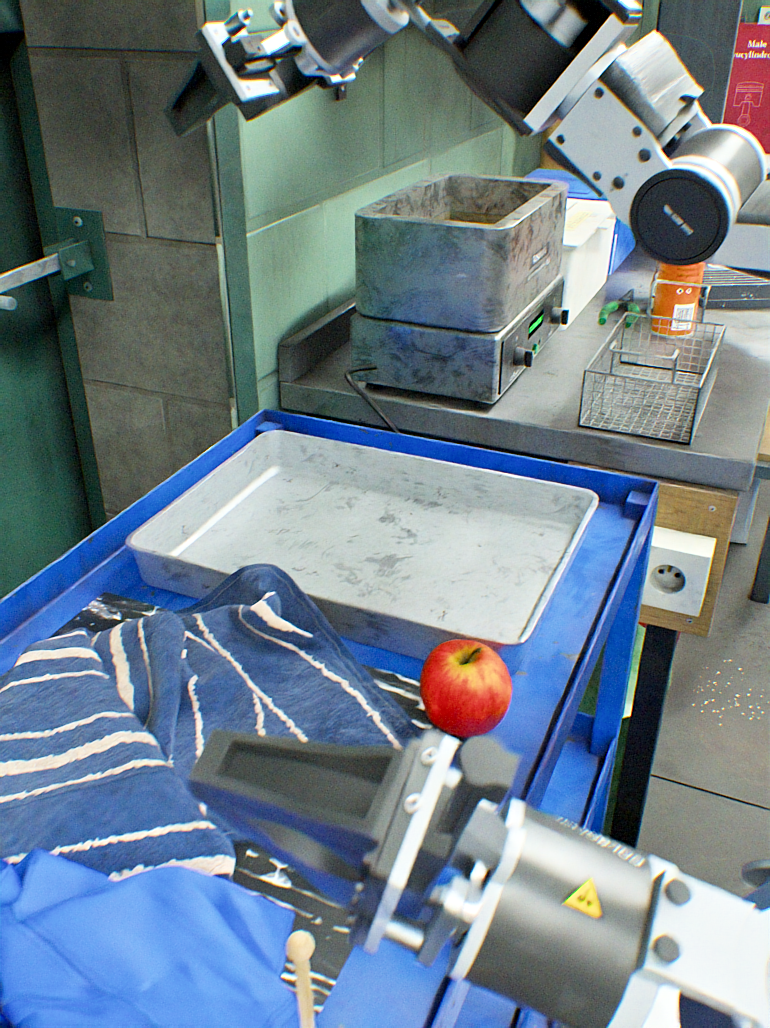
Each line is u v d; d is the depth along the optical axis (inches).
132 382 49.26
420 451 41.46
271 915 21.10
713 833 64.13
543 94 22.55
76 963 19.96
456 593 33.26
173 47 39.77
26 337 49.46
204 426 48.64
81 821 22.98
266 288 47.58
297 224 49.13
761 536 97.60
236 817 12.21
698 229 21.31
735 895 59.84
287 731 27.04
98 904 20.73
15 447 49.80
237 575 30.99
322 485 40.25
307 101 47.66
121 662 28.04
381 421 49.12
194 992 19.81
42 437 51.95
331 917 21.92
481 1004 33.50
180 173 42.41
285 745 11.70
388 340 47.22
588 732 44.85
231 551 35.70
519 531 36.91
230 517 37.92
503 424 46.31
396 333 46.86
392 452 39.03
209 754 12.02
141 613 32.29
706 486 43.50
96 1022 18.11
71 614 32.31
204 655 28.66
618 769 58.59
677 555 43.18
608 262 65.36
